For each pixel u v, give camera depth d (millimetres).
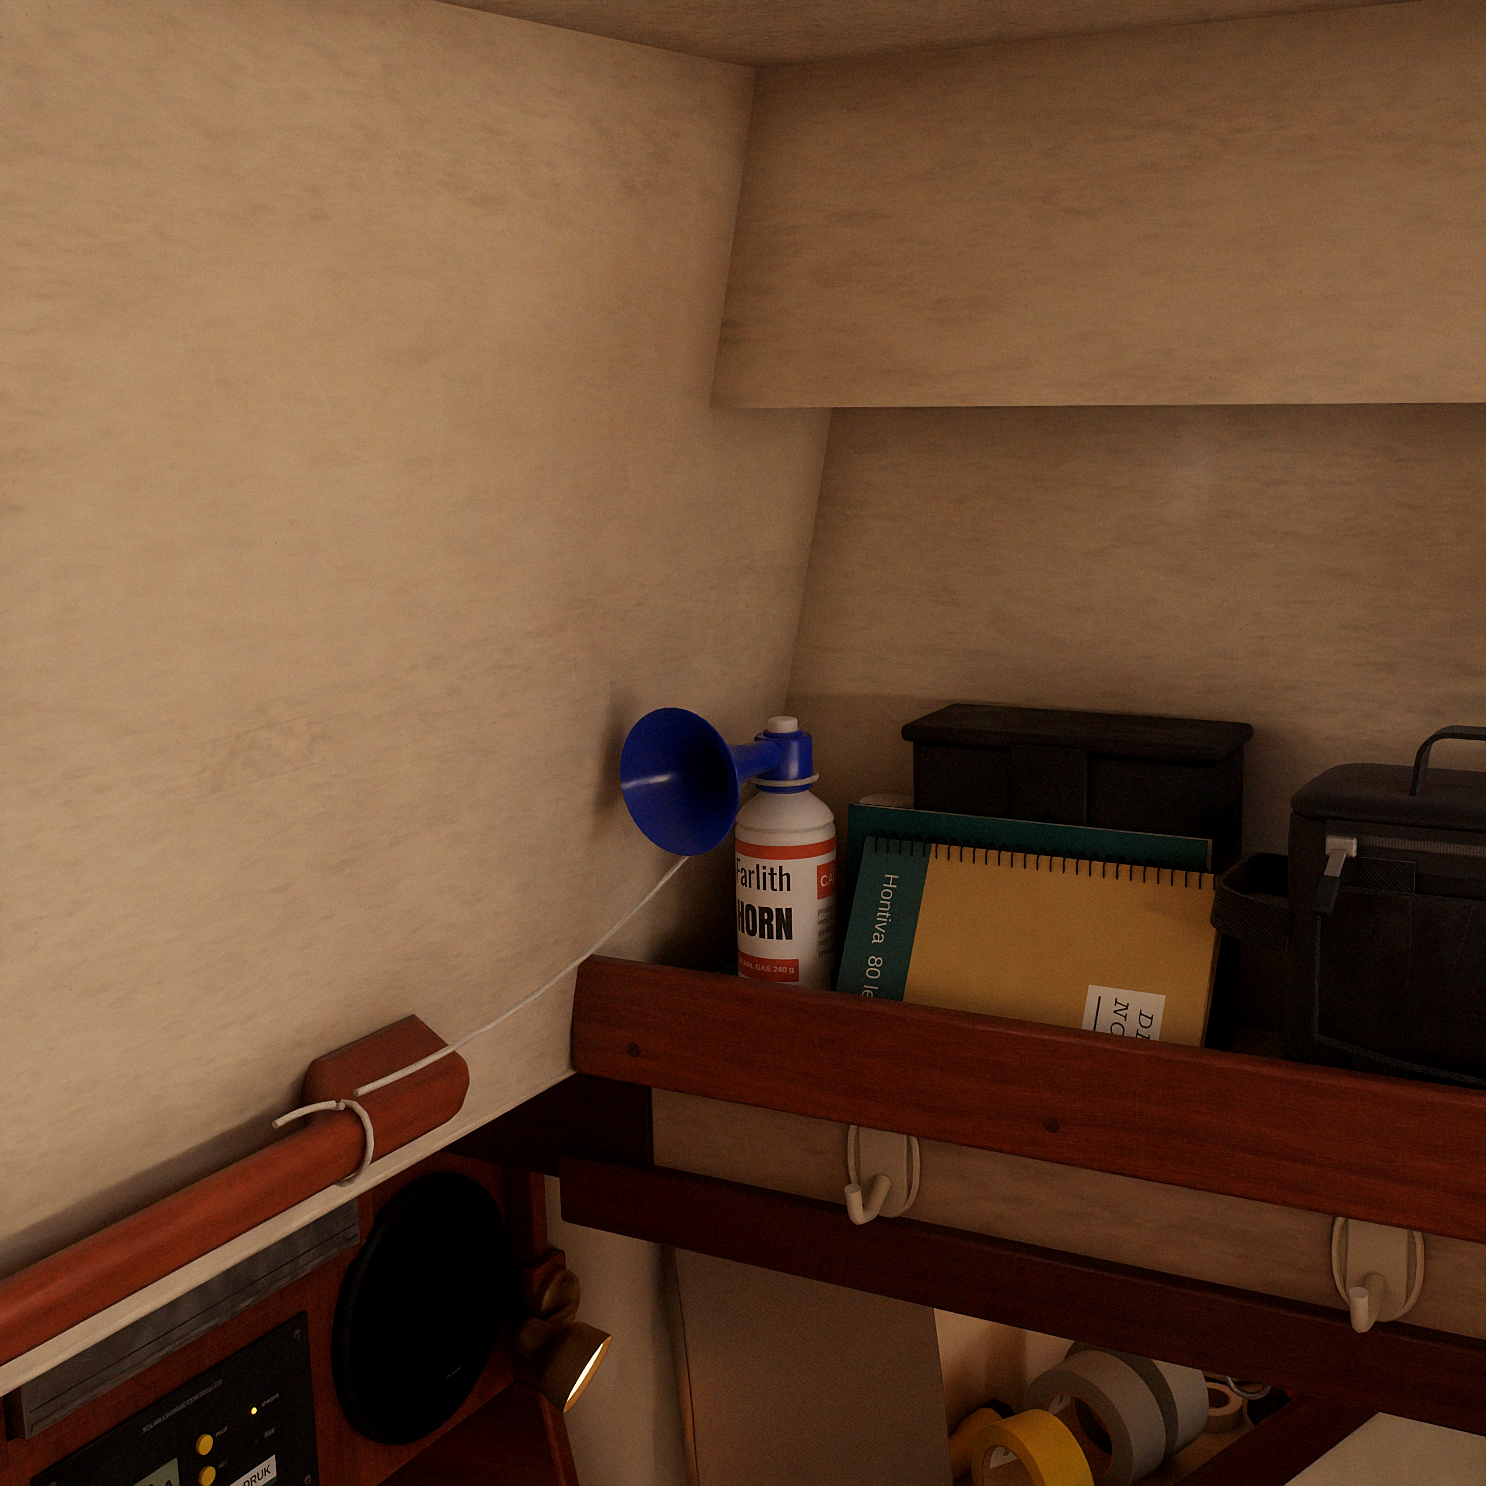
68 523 834
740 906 1318
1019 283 1145
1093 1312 1222
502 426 1077
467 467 1060
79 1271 881
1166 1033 1170
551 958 1272
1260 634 1284
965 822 1277
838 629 1435
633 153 1115
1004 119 1132
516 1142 1443
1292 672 1278
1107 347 1126
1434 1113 1042
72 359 813
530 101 1024
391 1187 1499
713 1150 1360
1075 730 1271
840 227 1194
